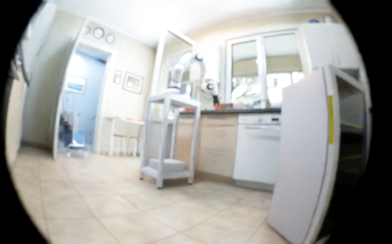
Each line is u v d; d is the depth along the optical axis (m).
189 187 1.740
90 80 4.627
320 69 0.554
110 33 3.169
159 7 2.630
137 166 2.583
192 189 1.671
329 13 1.519
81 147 2.485
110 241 0.547
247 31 2.615
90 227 0.606
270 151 1.628
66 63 2.512
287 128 0.840
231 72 2.778
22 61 0.644
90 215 0.731
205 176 2.180
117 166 2.306
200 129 2.269
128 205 1.031
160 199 1.270
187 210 1.099
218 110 2.090
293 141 0.766
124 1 2.383
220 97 2.819
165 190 1.541
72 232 0.493
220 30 3.001
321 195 0.462
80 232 0.525
